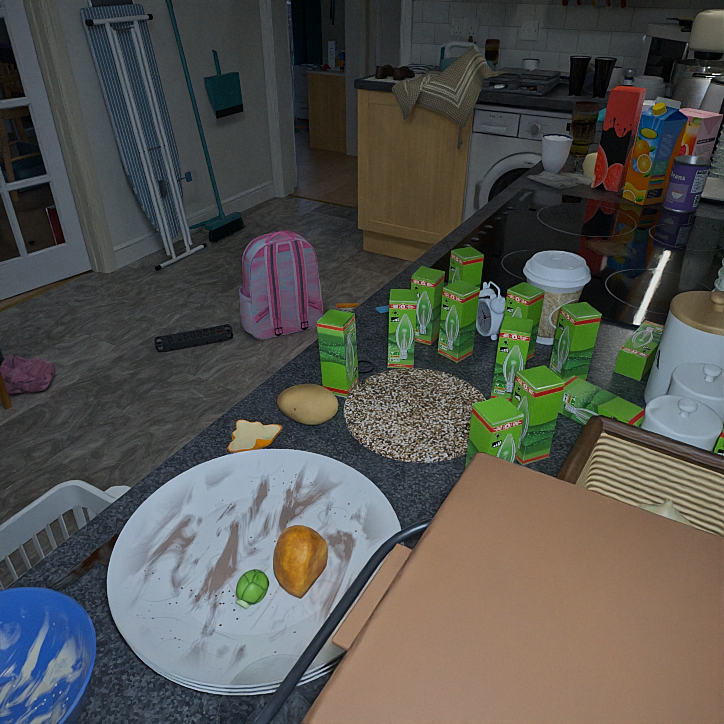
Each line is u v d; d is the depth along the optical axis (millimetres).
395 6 4639
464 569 329
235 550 595
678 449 581
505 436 633
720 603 311
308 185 4571
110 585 544
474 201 2998
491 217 1394
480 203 2972
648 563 332
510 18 3083
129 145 3081
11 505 1909
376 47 4843
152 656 490
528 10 3027
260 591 535
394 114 3007
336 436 769
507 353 787
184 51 3355
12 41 2684
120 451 2116
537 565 331
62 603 503
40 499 1106
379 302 1066
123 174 3235
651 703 270
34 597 509
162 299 3055
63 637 511
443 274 911
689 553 337
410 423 774
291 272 2624
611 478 637
